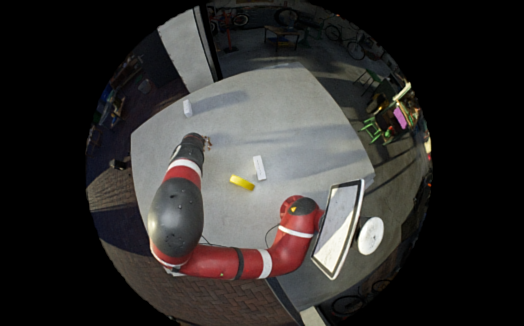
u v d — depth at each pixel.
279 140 0.868
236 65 2.049
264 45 2.242
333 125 0.904
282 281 1.353
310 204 0.454
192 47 0.611
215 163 0.832
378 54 3.046
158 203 0.164
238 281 1.348
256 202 0.788
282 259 0.372
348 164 0.843
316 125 0.898
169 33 0.369
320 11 1.690
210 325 1.030
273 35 2.406
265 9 1.718
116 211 1.448
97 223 1.264
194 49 0.638
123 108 1.929
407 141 1.849
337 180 0.819
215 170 0.823
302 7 1.749
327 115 0.921
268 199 0.792
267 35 2.398
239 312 1.197
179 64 0.698
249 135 0.872
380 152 1.741
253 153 0.848
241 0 1.312
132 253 1.302
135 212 1.482
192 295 1.238
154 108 1.861
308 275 1.366
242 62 2.071
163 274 1.288
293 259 0.376
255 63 2.063
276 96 0.944
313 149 0.860
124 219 1.437
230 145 0.857
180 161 0.270
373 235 0.180
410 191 1.590
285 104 0.929
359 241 0.187
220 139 0.865
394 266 1.199
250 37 2.354
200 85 1.022
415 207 1.499
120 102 1.698
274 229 0.756
